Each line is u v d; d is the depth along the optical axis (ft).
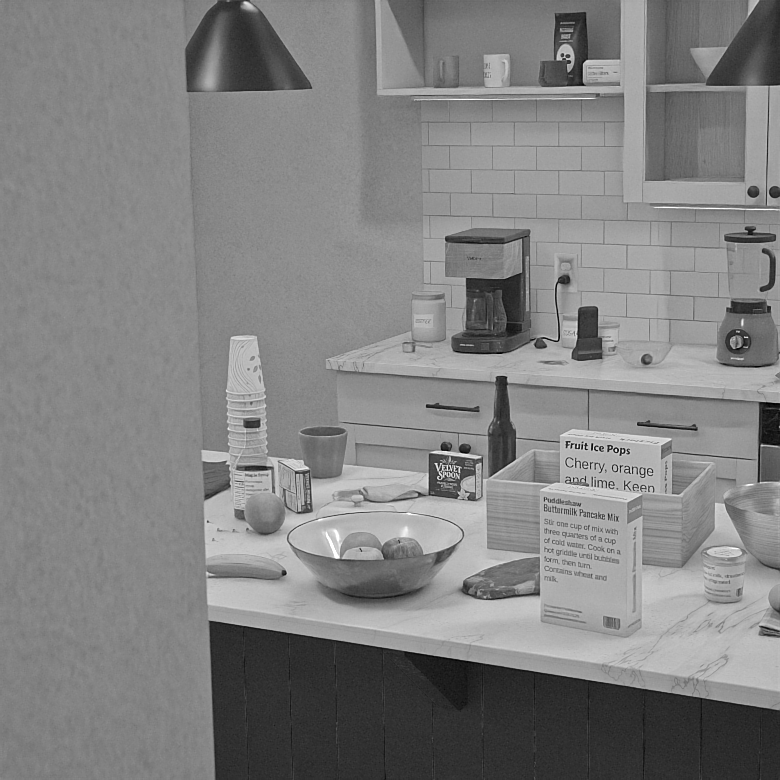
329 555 9.670
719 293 16.848
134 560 3.012
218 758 10.617
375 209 18.472
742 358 15.739
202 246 19.588
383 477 11.919
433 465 11.335
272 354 19.411
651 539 9.718
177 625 3.148
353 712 10.090
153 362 3.021
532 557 9.771
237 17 10.110
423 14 17.746
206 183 19.410
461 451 16.125
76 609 2.872
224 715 10.535
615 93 16.975
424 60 17.843
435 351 16.989
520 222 17.690
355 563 8.947
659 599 9.141
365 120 18.337
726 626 8.693
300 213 18.913
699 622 8.761
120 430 2.947
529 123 17.450
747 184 15.453
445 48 17.710
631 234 17.158
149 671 3.078
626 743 9.301
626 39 15.731
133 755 3.052
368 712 10.041
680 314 17.071
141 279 2.972
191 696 3.208
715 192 15.602
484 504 11.147
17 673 2.745
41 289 2.731
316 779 10.300
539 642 8.508
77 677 2.888
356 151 18.453
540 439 15.839
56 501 2.803
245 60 10.005
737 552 9.095
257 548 10.246
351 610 9.058
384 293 18.605
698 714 9.075
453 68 16.984
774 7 8.603
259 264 19.277
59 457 2.802
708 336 16.978
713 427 15.046
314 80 18.536
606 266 17.341
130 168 2.921
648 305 17.209
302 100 18.648
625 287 17.287
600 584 8.581
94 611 2.917
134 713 3.045
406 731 9.942
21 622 2.745
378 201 18.438
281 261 19.136
